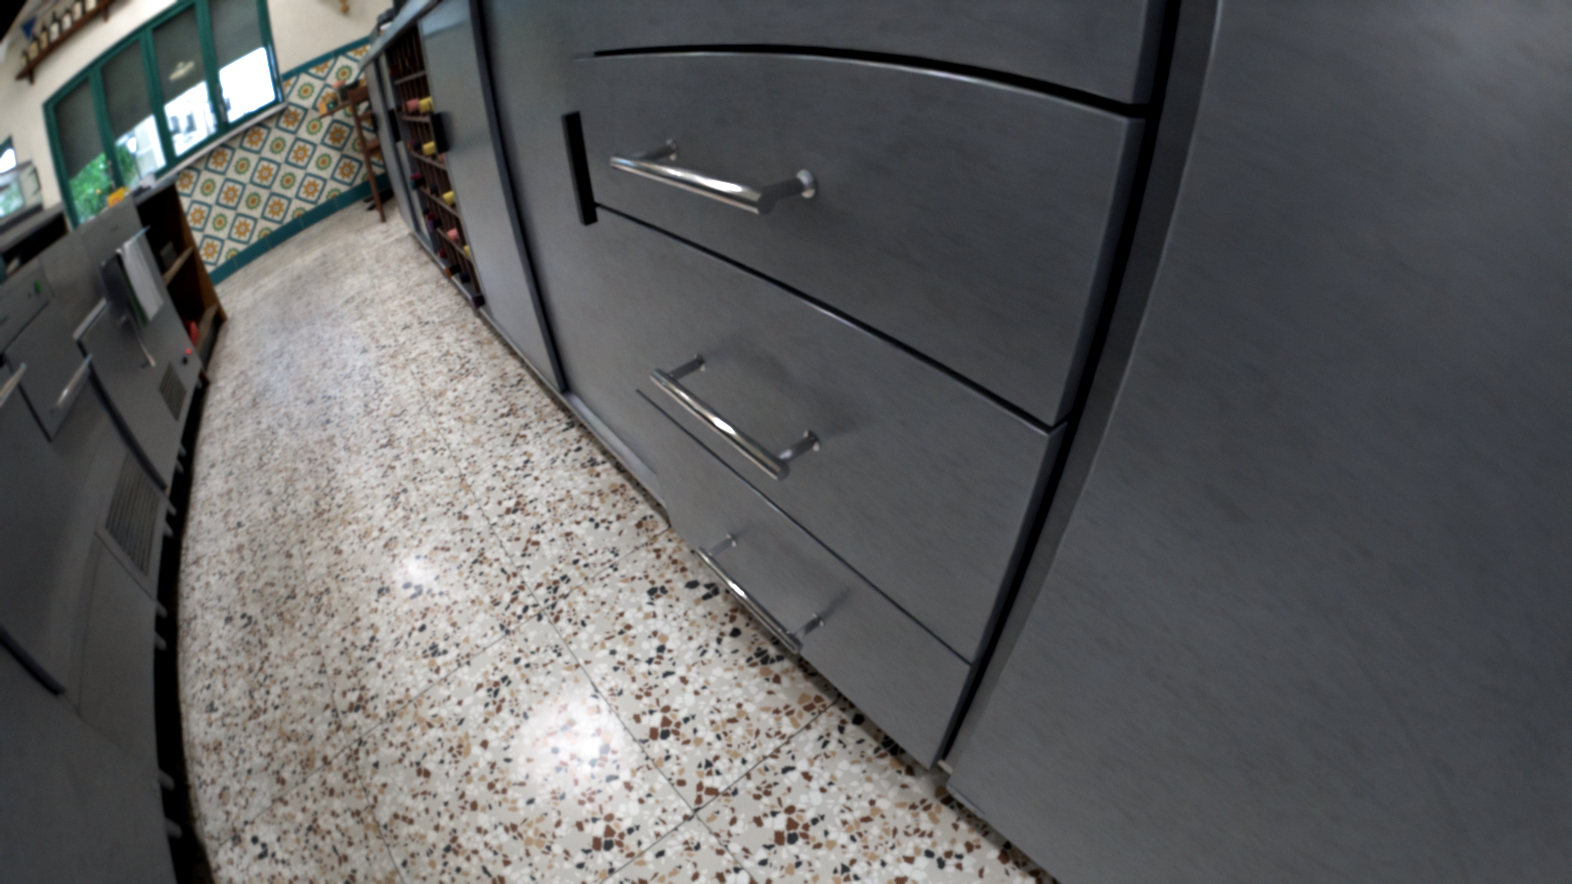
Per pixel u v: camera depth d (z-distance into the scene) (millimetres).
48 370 378
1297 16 95
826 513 465
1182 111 158
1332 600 191
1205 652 258
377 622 834
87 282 541
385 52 1022
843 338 338
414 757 693
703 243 387
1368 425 151
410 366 1342
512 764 706
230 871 501
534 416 1177
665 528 981
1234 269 163
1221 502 215
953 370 300
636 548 954
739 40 252
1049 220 206
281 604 839
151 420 851
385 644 809
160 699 655
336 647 795
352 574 896
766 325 387
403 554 931
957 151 215
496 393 1237
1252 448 193
